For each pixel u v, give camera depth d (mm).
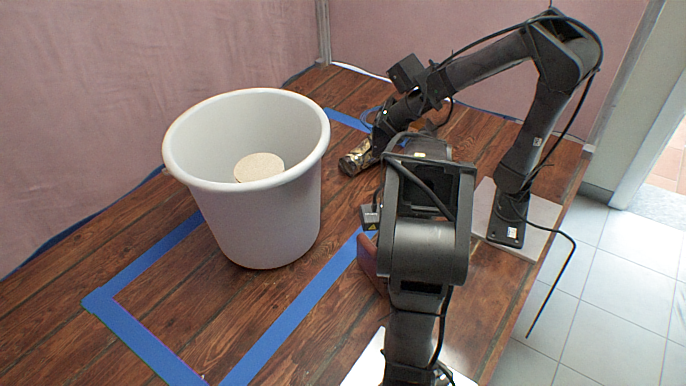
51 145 885
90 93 908
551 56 680
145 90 1015
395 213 422
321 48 1475
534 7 1050
